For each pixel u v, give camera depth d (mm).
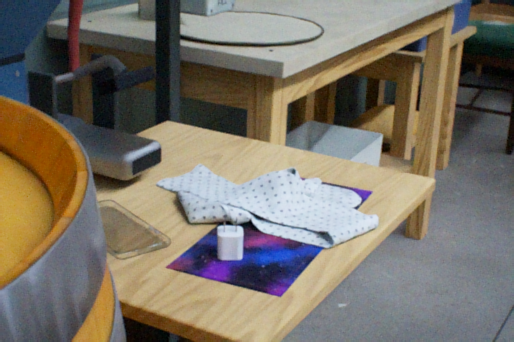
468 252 2648
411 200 1082
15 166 660
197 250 921
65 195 549
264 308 812
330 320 2230
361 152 2408
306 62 1592
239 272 876
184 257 904
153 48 1642
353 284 2422
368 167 1189
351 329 2192
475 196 3089
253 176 1139
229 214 972
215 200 1023
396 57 2728
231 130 2586
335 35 1744
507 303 2352
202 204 986
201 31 1675
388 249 2646
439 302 2343
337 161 1207
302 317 825
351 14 1980
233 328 776
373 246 976
